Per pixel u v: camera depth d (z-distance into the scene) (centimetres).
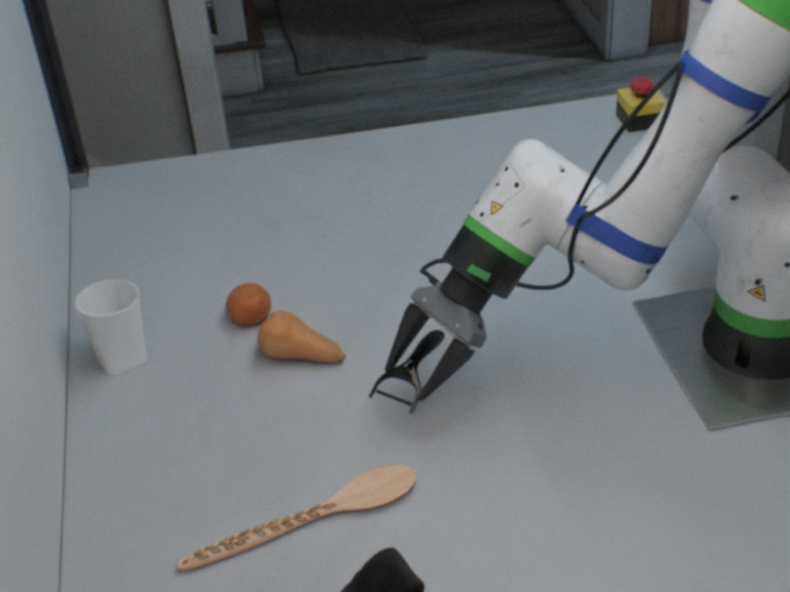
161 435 159.6
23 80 176.9
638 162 145.9
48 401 151.5
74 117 204.4
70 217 201.3
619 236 147.1
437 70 422.2
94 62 245.8
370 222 198.7
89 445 158.5
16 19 181.6
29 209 161.3
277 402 164.2
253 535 143.7
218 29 394.5
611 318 177.6
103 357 167.5
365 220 199.2
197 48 247.9
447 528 145.9
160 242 195.0
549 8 461.6
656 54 429.2
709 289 181.5
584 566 141.2
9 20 174.5
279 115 397.7
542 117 226.1
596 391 165.0
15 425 129.3
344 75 420.0
